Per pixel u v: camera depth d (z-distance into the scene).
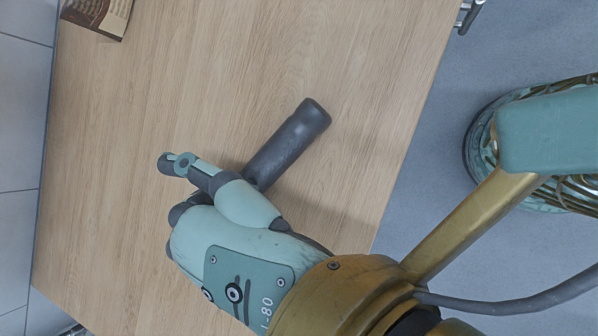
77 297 0.382
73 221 0.370
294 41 0.237
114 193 0.336
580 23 0.834
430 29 0.199
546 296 0.058
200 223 0.118
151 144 0.307
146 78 0.302
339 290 0.073
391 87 0.212
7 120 0.336
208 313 0.298
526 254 0.932
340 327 0.066
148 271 0.326
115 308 0.354
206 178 0.138
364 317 0.068
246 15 0.252
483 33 0.924
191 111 0.284
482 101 0.941
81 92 0.343
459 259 1.007
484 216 0.068
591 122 0.053
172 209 0.130
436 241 0.076
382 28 0.211
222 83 0.267
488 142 0.762
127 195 0.328
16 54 0.324
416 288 0.079
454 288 1.022
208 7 0.266
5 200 0.361
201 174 0.140
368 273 0.077
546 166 0.059
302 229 0.249
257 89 0.254
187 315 0.310
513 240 0.942
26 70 0.337
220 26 0.263
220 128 0.272
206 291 0.112
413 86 0.207
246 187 0.128
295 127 0.211
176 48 0.284
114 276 0.349
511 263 0.950
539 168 0.060
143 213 0.321
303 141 0.215
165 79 0.292
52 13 0.342
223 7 0.260
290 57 0.240
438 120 0.994
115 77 0.319
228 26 0.259
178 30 0.281
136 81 0.308
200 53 0.273
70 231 0.375
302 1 0.232
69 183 0.367
